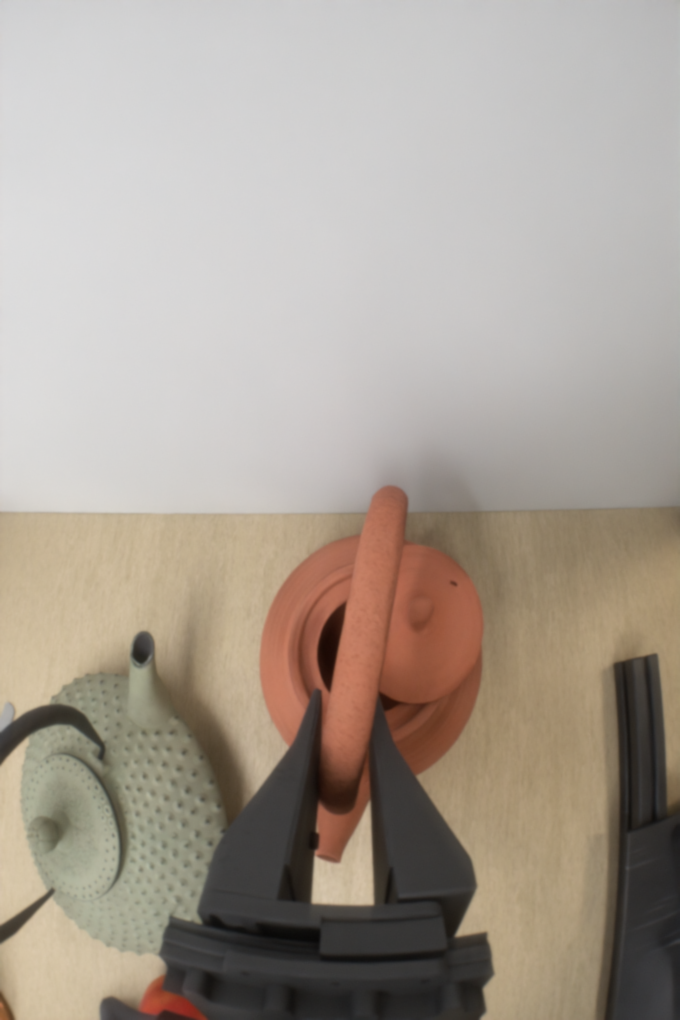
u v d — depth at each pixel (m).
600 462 0.240
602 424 0.205
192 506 0.329
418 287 0.144
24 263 0.120
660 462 0.232
